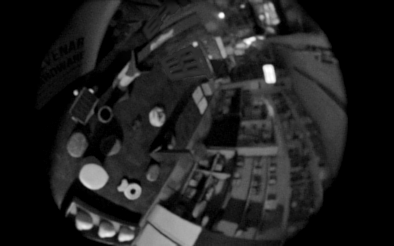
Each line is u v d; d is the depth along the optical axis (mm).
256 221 797
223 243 478
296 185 777
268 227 591
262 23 1848
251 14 2633
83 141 160
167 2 203
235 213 1106
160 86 443
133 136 324
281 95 2713
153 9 1222
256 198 1148
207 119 2820
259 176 1460
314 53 297
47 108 69
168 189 1468
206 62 330
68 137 128
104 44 202
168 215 979
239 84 3801
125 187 250
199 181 1720
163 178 413
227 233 835
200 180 1743
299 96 2025
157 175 366
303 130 1303
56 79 66
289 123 1783
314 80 968
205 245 505
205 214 1206
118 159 262
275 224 561
